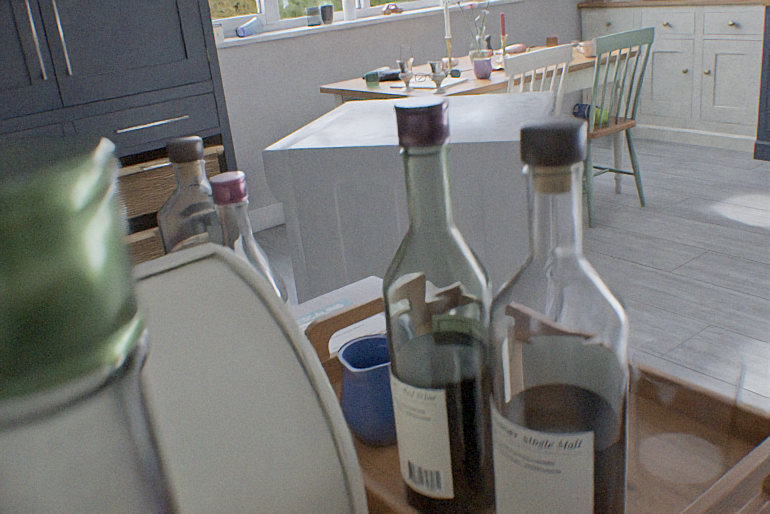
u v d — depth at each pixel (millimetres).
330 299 960
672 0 4621
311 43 3979
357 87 3461
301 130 1973
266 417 406
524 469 429
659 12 4731
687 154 4594
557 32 5127
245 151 3887
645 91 4985
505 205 1675
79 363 93
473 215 1708
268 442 402
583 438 411
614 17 5003
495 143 1629
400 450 538
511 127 1739
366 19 4157
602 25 5097
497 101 2073
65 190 88
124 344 99
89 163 92
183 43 2959
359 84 3547
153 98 2927
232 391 403
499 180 1657
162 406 385
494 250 1722
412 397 501
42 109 2687
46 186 86
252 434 399
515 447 429
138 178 2990
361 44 4174
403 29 4326
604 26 5087
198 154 743
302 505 411
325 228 1827
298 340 428
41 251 86
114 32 2788
